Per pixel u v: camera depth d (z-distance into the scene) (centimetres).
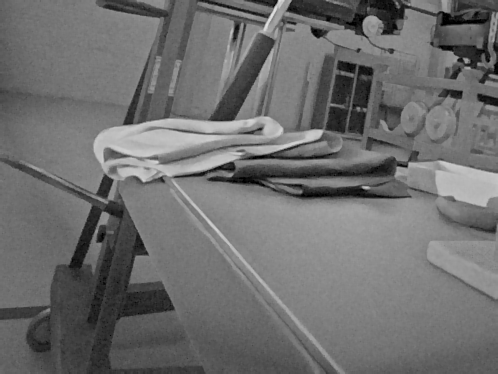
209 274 27.0
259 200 36.3
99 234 120.5
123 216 113.0
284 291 21.1
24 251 211.9
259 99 531.2
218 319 24.6
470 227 40.0
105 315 104.3
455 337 19.7
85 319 125.7
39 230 238.3
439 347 18.6
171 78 130.4
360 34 731.9
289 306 19.8
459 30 786.7
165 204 37.5
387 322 19.9
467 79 298.3
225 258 25.8
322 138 55.0
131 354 152.2
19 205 268.6
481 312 22.7
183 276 30.3
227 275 25.0
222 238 26.8
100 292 126.1
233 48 656.7
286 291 21.2
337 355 16.7
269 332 20.2
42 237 230.5
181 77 933.1
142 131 49.4
